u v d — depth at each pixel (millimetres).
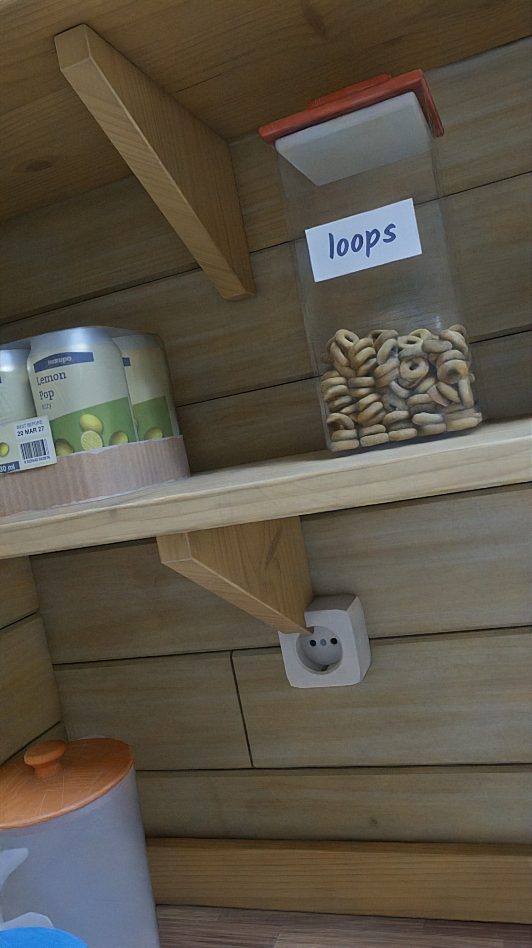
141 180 474
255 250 606
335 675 578
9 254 681
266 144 587
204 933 637
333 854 621
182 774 689
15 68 429
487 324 548
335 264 402
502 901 577
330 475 344
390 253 390
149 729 693
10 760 653
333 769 639
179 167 488
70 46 400
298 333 597
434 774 605
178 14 406
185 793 688
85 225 651
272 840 656
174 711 682
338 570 611
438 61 523
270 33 444
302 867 632
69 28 400
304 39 458
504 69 523
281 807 656
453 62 534
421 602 591
